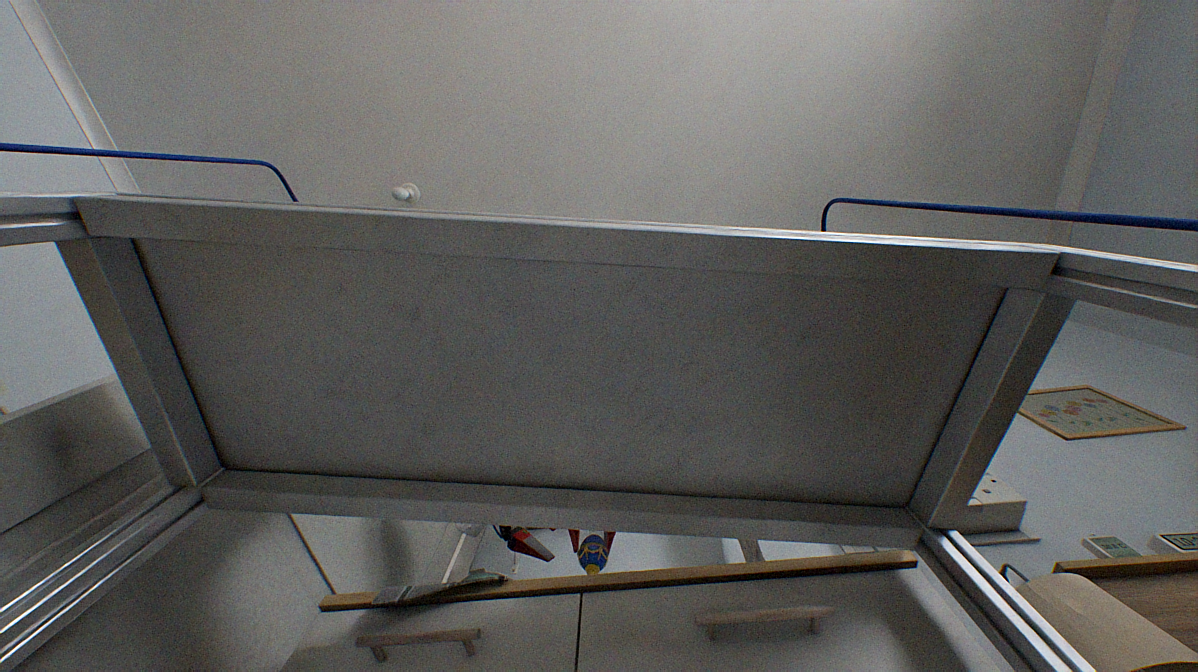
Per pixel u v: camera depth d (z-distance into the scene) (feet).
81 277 1.291
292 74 6.357
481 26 6.059
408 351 1.506
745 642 1.610
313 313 1.455
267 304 1.445
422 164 6.826
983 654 1.463
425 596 1.970
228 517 1.995
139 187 7.076
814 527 1.637
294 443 1.684
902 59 6.101
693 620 1.717
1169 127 5.485
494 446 1.667
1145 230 5.864
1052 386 5.392
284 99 6.495
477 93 6.401
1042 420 4.746
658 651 1.624
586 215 7.090
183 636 1.749
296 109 6.547
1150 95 5.636
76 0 6.046
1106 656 2.020
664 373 1.517
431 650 1.755
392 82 6.369
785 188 6.845
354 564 2.779
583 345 1.480
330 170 6.896
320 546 2.515
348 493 1.645
